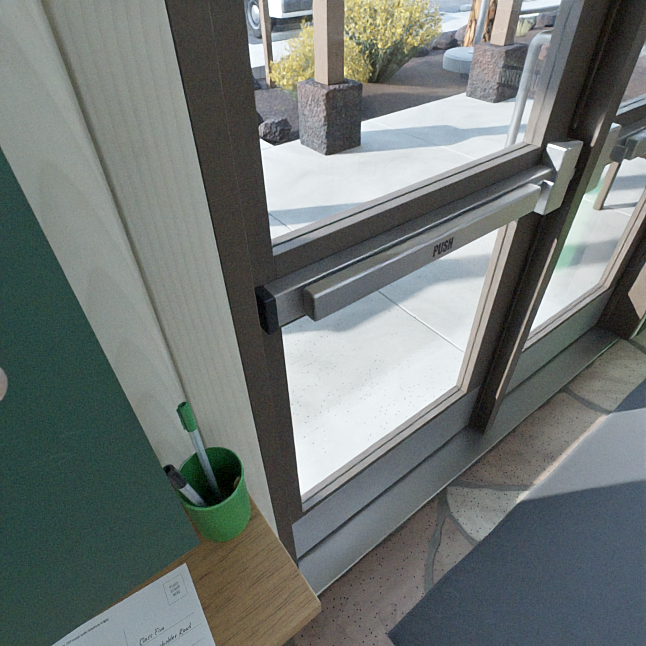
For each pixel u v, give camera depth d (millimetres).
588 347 1952
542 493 1449
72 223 306
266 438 602
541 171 915
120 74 277
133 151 306
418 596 1243
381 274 694
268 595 429
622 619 1186
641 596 1225
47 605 240
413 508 1428
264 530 476
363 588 1261
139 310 375
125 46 271
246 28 444
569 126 940
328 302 650
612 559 1298
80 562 238
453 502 1444
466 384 1423
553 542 1337
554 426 1653
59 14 245
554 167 921
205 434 515
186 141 324
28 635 244
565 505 1418
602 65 853
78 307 162
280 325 661
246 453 589
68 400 180
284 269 652
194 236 370
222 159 350
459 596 1231
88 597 259
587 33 802
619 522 1378
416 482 1494
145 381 419
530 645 1148
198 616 417
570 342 1934
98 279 339
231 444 557
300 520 1169
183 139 322
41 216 292
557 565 1289
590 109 901
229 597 429
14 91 251
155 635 406
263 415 569
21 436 176
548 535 1351
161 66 289
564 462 1531
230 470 481
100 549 242
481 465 1540
